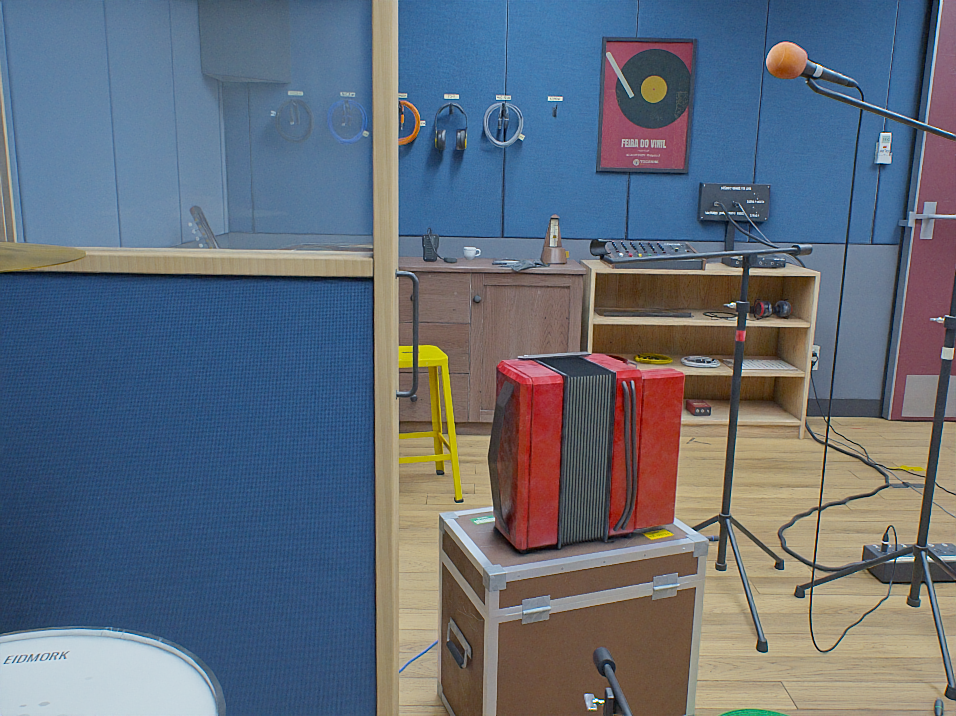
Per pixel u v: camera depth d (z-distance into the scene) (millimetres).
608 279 4204
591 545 1752
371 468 1359
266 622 1413
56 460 1349
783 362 4128
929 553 2256
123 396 1329
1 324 1302
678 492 3289
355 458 1355
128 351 1314
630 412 1712
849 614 2387
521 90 4030
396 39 1285
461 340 3841
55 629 712
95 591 1397
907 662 2154
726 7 3963
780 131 4084
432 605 2392
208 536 1379
